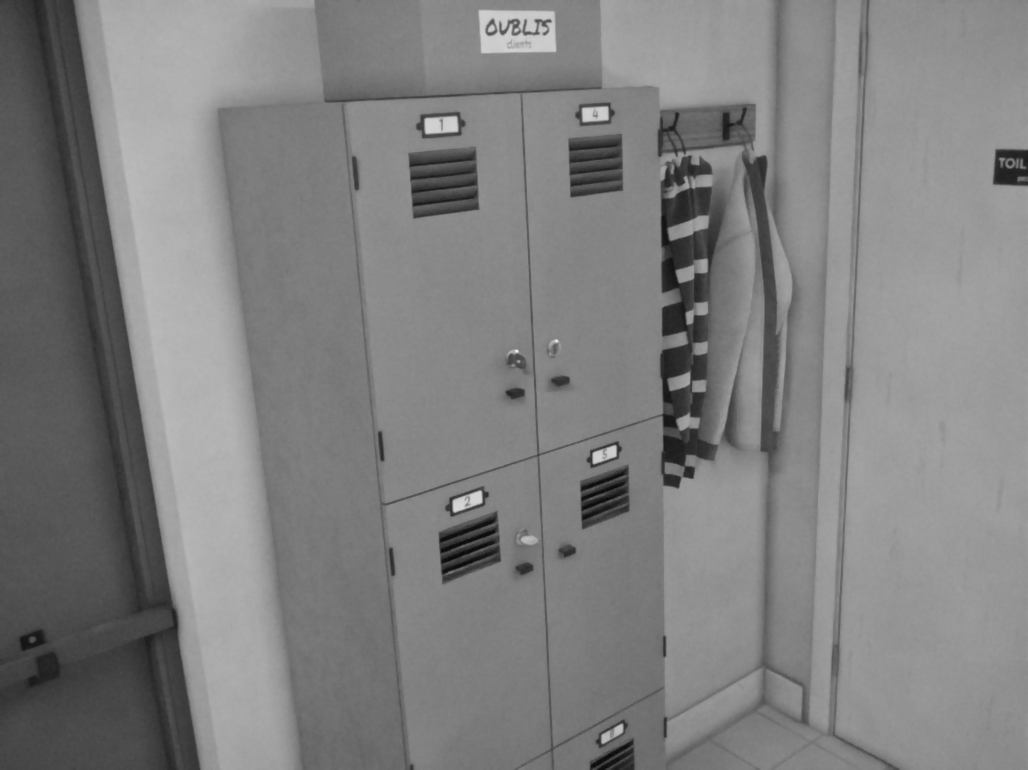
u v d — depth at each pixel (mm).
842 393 2545
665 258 2279
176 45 1598
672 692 2739
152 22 1568
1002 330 2193
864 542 2607
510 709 1703
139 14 1554
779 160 2559
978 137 2144
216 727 1883
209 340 1728
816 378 2614
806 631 2828
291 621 1868
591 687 1822
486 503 1580
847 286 2466
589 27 1618
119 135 1571
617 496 1931
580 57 1617
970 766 2496
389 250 1381
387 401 1428
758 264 2400
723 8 2348
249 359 1780
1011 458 2240
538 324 1575
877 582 2601
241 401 1787
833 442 2600
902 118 2272
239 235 1670
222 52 1645
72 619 1877
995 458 2270
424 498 1502
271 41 1693
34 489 1789
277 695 1953
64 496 1824
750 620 2903
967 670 2445
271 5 1680
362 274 1366
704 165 2248
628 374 1723
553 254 1566
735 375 2466
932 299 2309
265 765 1967
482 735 1674
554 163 1532
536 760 1769
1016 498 2250
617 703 1877
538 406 1608
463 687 1626
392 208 1371
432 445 1492
